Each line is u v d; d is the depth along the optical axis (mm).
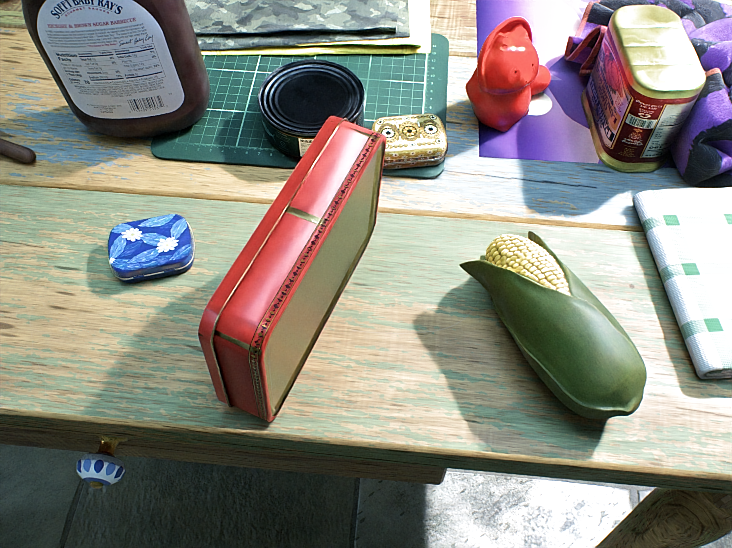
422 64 624
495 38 530
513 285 441
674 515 680
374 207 487
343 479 1195
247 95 602
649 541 752
